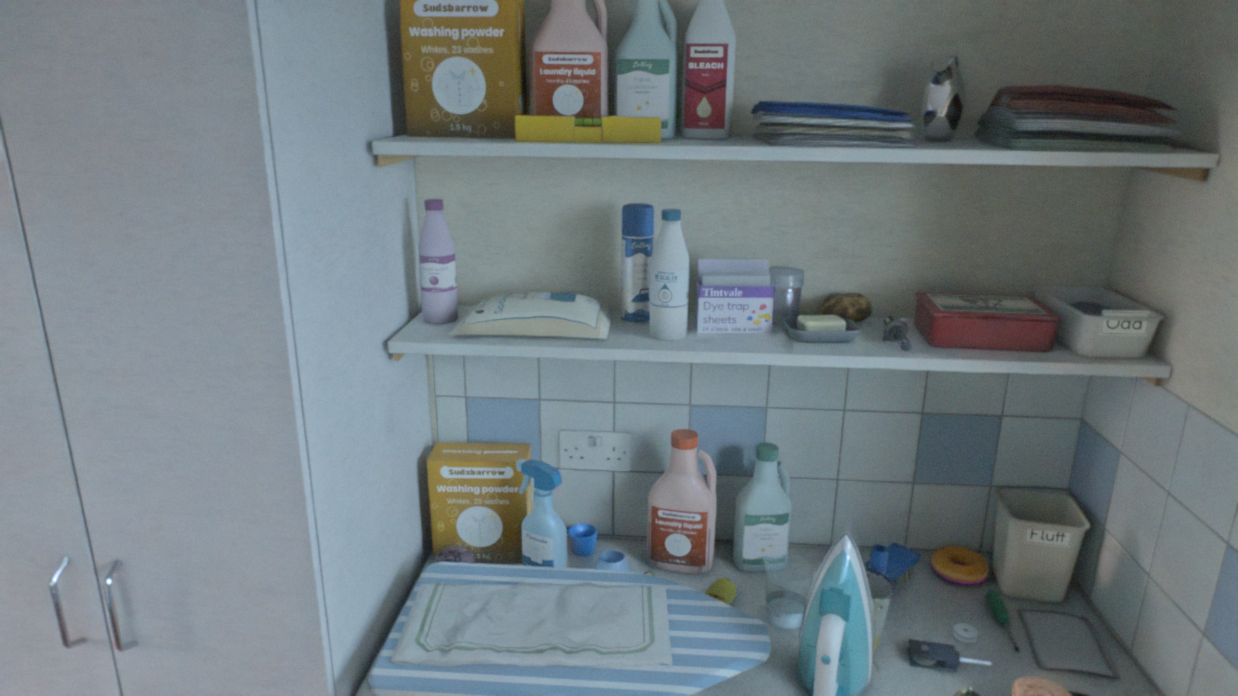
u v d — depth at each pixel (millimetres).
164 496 1158
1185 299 1301
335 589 1248
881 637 1457
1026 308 1407
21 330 1096
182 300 1066
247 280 1051
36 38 978
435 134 1407
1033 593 1556
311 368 1142
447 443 1674
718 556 1699
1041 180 1487
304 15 1088
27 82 995
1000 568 1591
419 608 1367
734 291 1450
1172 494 1316
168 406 1114
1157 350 1372
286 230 1056
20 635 1251
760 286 1449
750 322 1467
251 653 1230
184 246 1044
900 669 1378
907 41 1434
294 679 1238
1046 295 1454
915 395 1625
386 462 1454
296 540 1164
